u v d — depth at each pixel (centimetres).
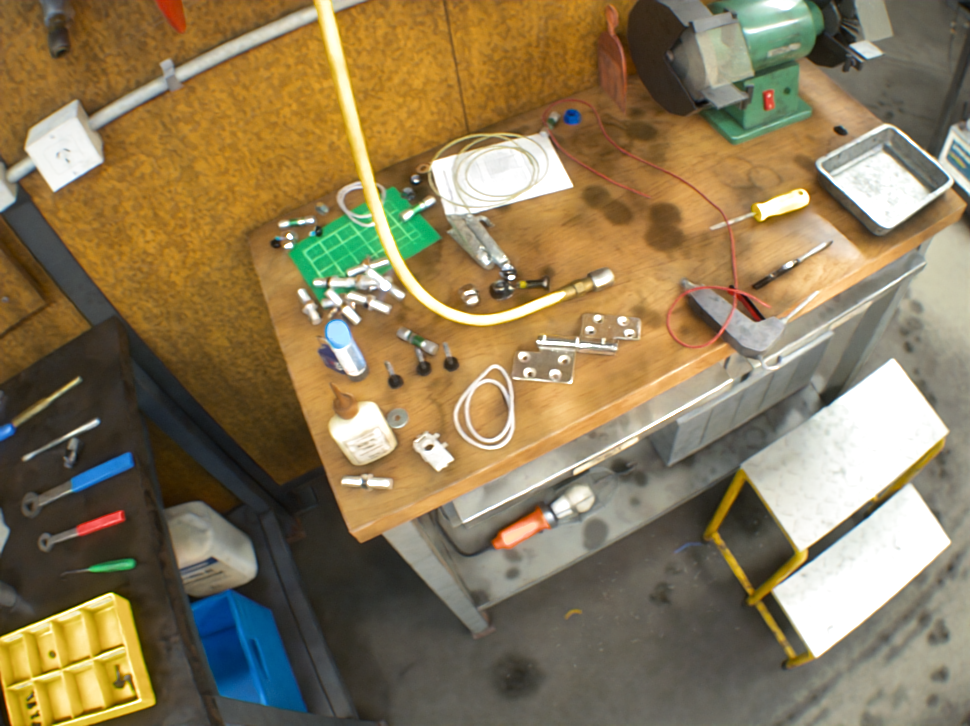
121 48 64.9
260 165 88.9
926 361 171.4
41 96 62.9
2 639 64.1
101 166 75.2
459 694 141.4
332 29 49.0
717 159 94.7
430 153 100.7
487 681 142.5
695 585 149.1
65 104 65.8
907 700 124.8
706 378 86.3
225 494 146.6
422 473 74.0
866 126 96.9
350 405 66.4
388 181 98.4
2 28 53.2
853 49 86.4
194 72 71.0
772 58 85.8
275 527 146.0
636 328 80.2
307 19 73.1
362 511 72.3
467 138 101.7
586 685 139.8
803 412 143.0
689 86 85.7
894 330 178.0
